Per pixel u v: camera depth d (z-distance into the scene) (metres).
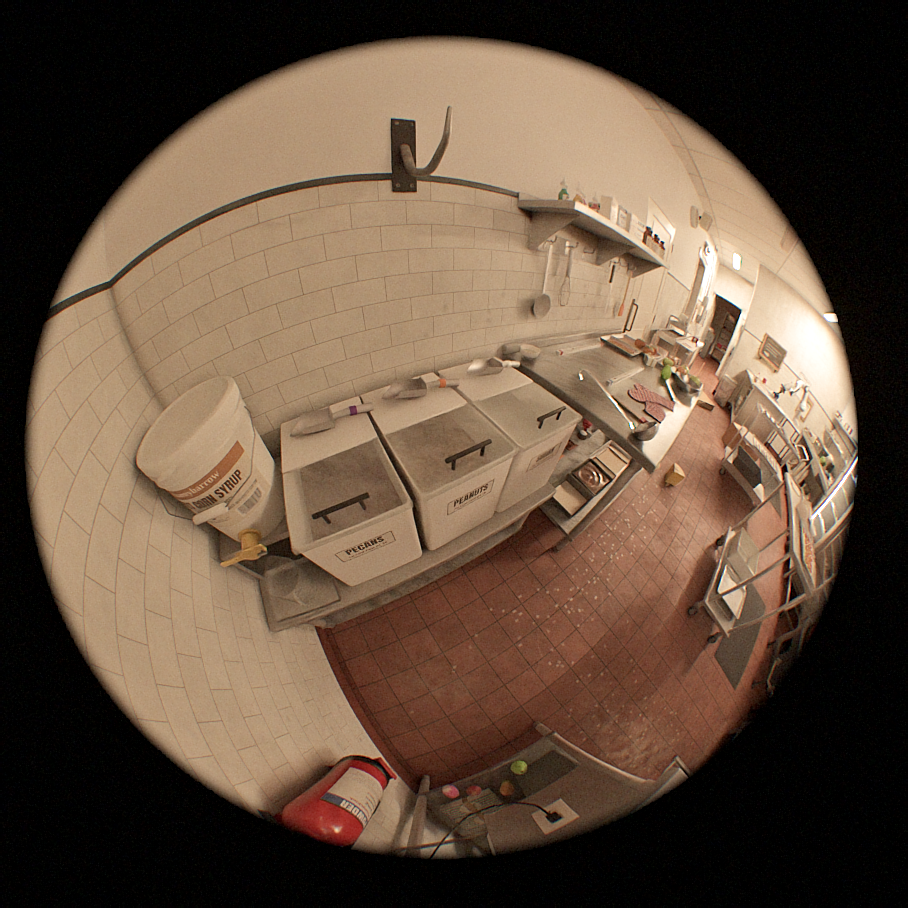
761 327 1.212
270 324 0.491
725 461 1.377
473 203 0.494
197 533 0.434
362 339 0.666
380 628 0.949
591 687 0.650
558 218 0.510
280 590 0.627
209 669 0.205
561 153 0.378
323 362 0.648
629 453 0.618
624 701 0.529
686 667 0.513
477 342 0.888
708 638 0.560
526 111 0.215
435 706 0.678
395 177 0.360
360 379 0.753
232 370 0.500
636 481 1.511
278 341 0.533
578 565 1.138
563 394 0.787
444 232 0.539
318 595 0.635
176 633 0.188
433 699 0.705
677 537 1.144
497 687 0.736
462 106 0.200
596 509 0.848
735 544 0.749
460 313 0.766
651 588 0.955
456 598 1.064
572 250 0.714
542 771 0.247
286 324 0.516
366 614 0.994
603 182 0.501
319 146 0.212
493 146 0.343
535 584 1.091
